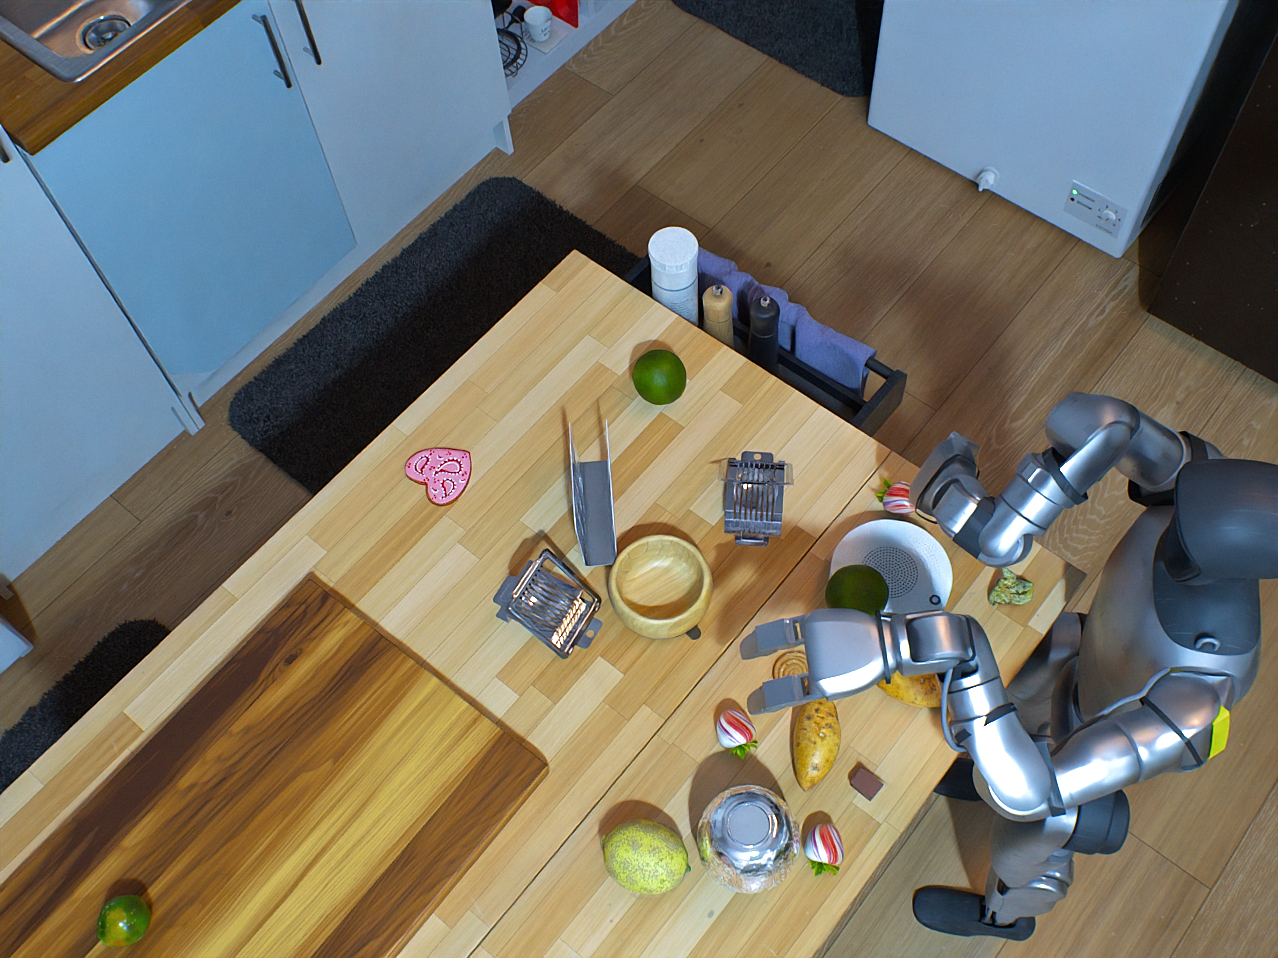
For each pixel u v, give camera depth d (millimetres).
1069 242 3008
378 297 2992
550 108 3282
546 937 1425
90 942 1413
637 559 1621
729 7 3421
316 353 2928
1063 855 1758
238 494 2766
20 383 2351
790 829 1372
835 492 1682
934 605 1553
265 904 1425
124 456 2744
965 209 3068
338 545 1673
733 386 1768
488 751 1500
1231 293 2634
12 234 2163
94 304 2388
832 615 1284
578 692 1562
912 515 1661
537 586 1633
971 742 1278
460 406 1770
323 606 1599
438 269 3022
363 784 1487
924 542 1594
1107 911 2281
